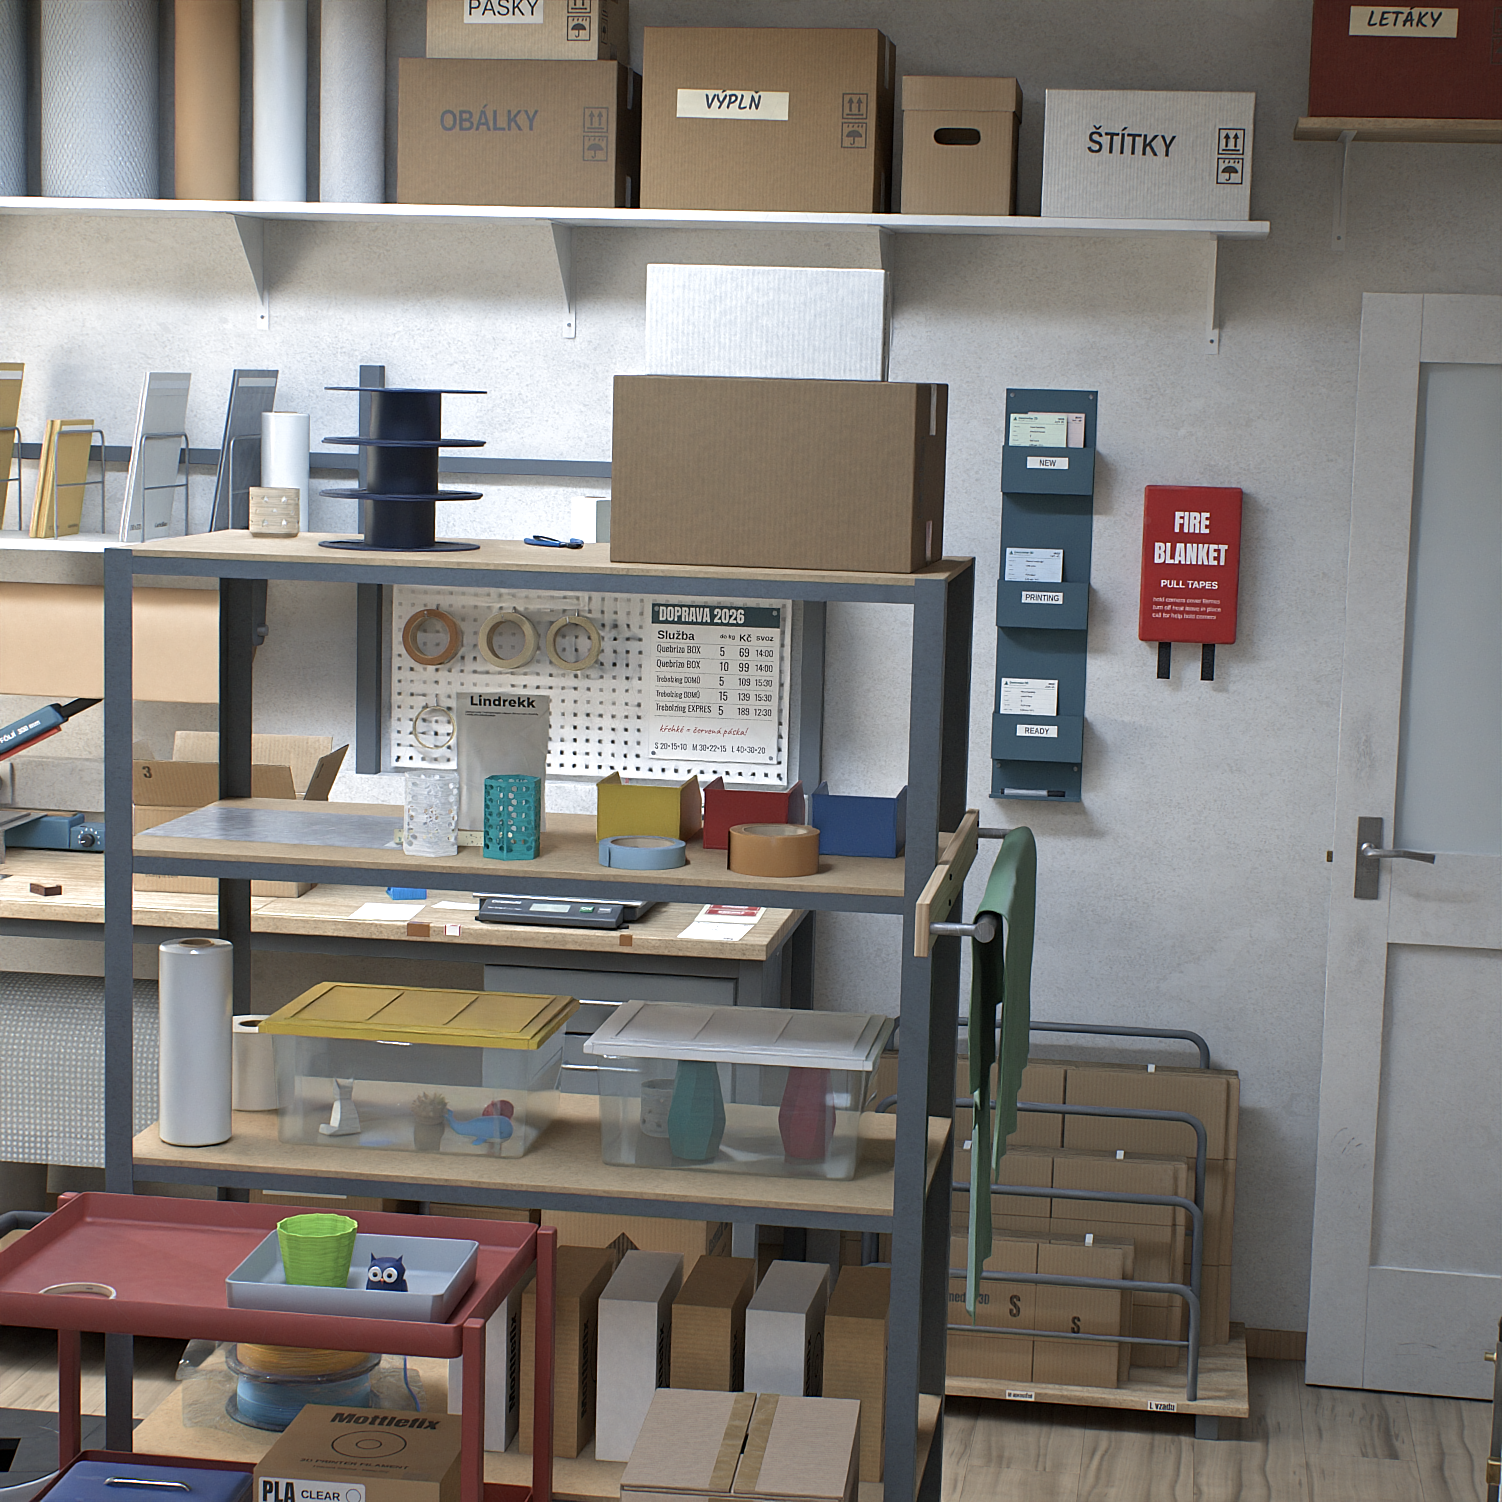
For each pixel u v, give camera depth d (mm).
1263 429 5415
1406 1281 5402
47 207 5403
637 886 3434
